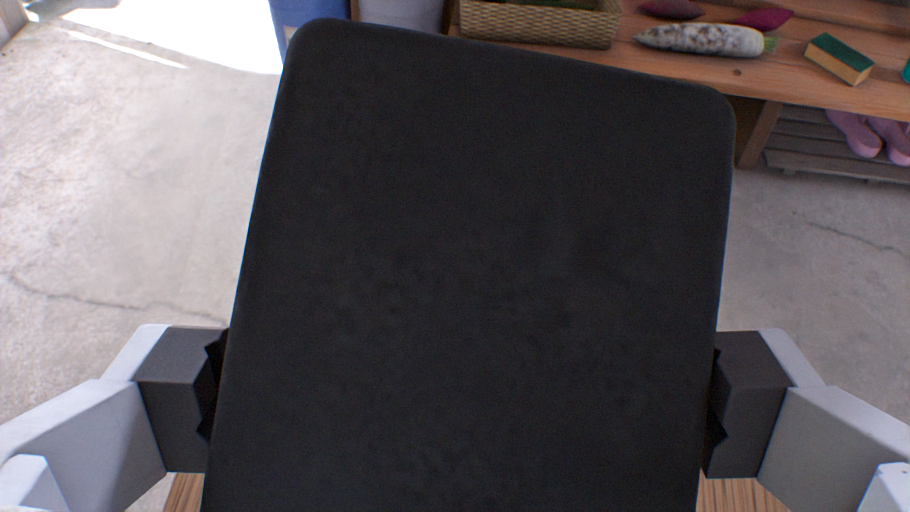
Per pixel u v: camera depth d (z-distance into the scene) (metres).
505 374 0.084
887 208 1.504
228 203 1.445
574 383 0.085
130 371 0.087
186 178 1.495
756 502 0.341
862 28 1.581
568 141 0.089
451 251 0.086
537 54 0.091
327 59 0.089
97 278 1.295
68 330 1.209
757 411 0.086
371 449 0.082
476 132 0.088
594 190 0.088
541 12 1.359
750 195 1.513
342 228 0.086
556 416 0.084
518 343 0.085
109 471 0.083
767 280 1.343
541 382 0.084
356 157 0.087
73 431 0.077
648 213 0.088
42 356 1.167
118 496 0.085
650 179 0.089
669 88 0.091
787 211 1.482
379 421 0.083
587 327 0.086
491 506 0.082
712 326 0.088
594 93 0.090
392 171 0.087
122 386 0.083
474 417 0.083
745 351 0.092
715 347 0.093
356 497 0.082
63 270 1.306
